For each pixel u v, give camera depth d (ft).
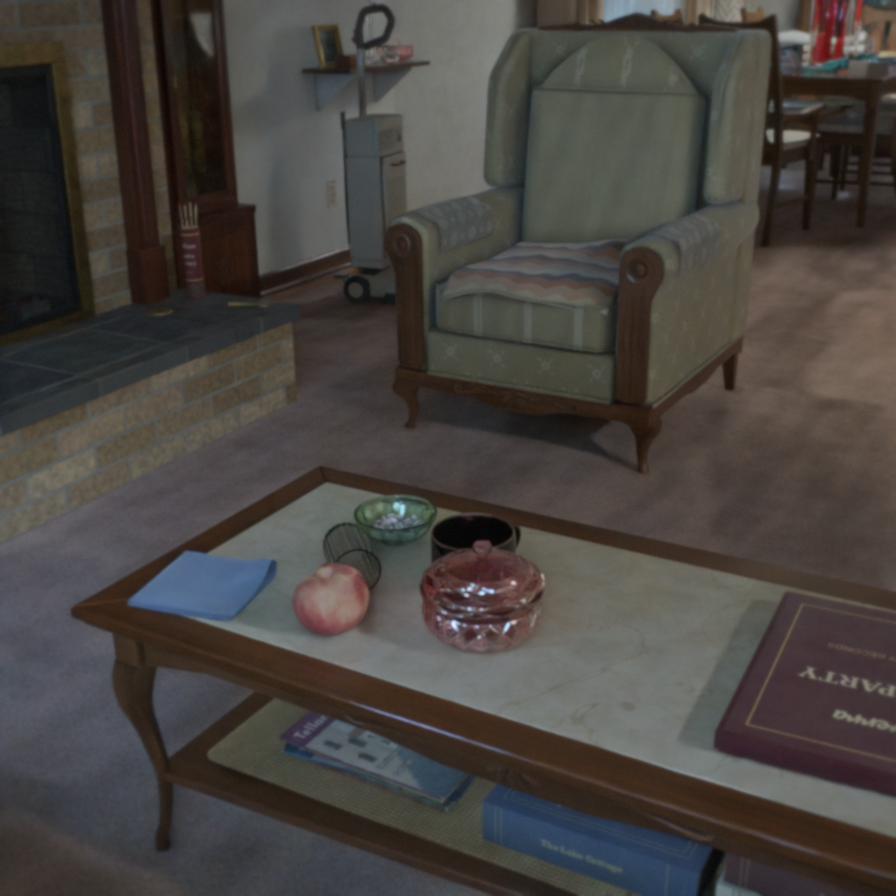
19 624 7.470
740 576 5.096
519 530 5.256
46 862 5.391
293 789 5.170
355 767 5.194
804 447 10.127
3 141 9.586
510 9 20.194
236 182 13.767
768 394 11.450
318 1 15.596
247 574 5.087
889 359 12.466
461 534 5.246
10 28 9.490
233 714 5.714
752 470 9.666
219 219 13.381
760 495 9.191
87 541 8.601
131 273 11.115
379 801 5.085
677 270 9.085
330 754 5.270
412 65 16.418
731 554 8.247
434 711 4.184
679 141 10.316
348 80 15.564
